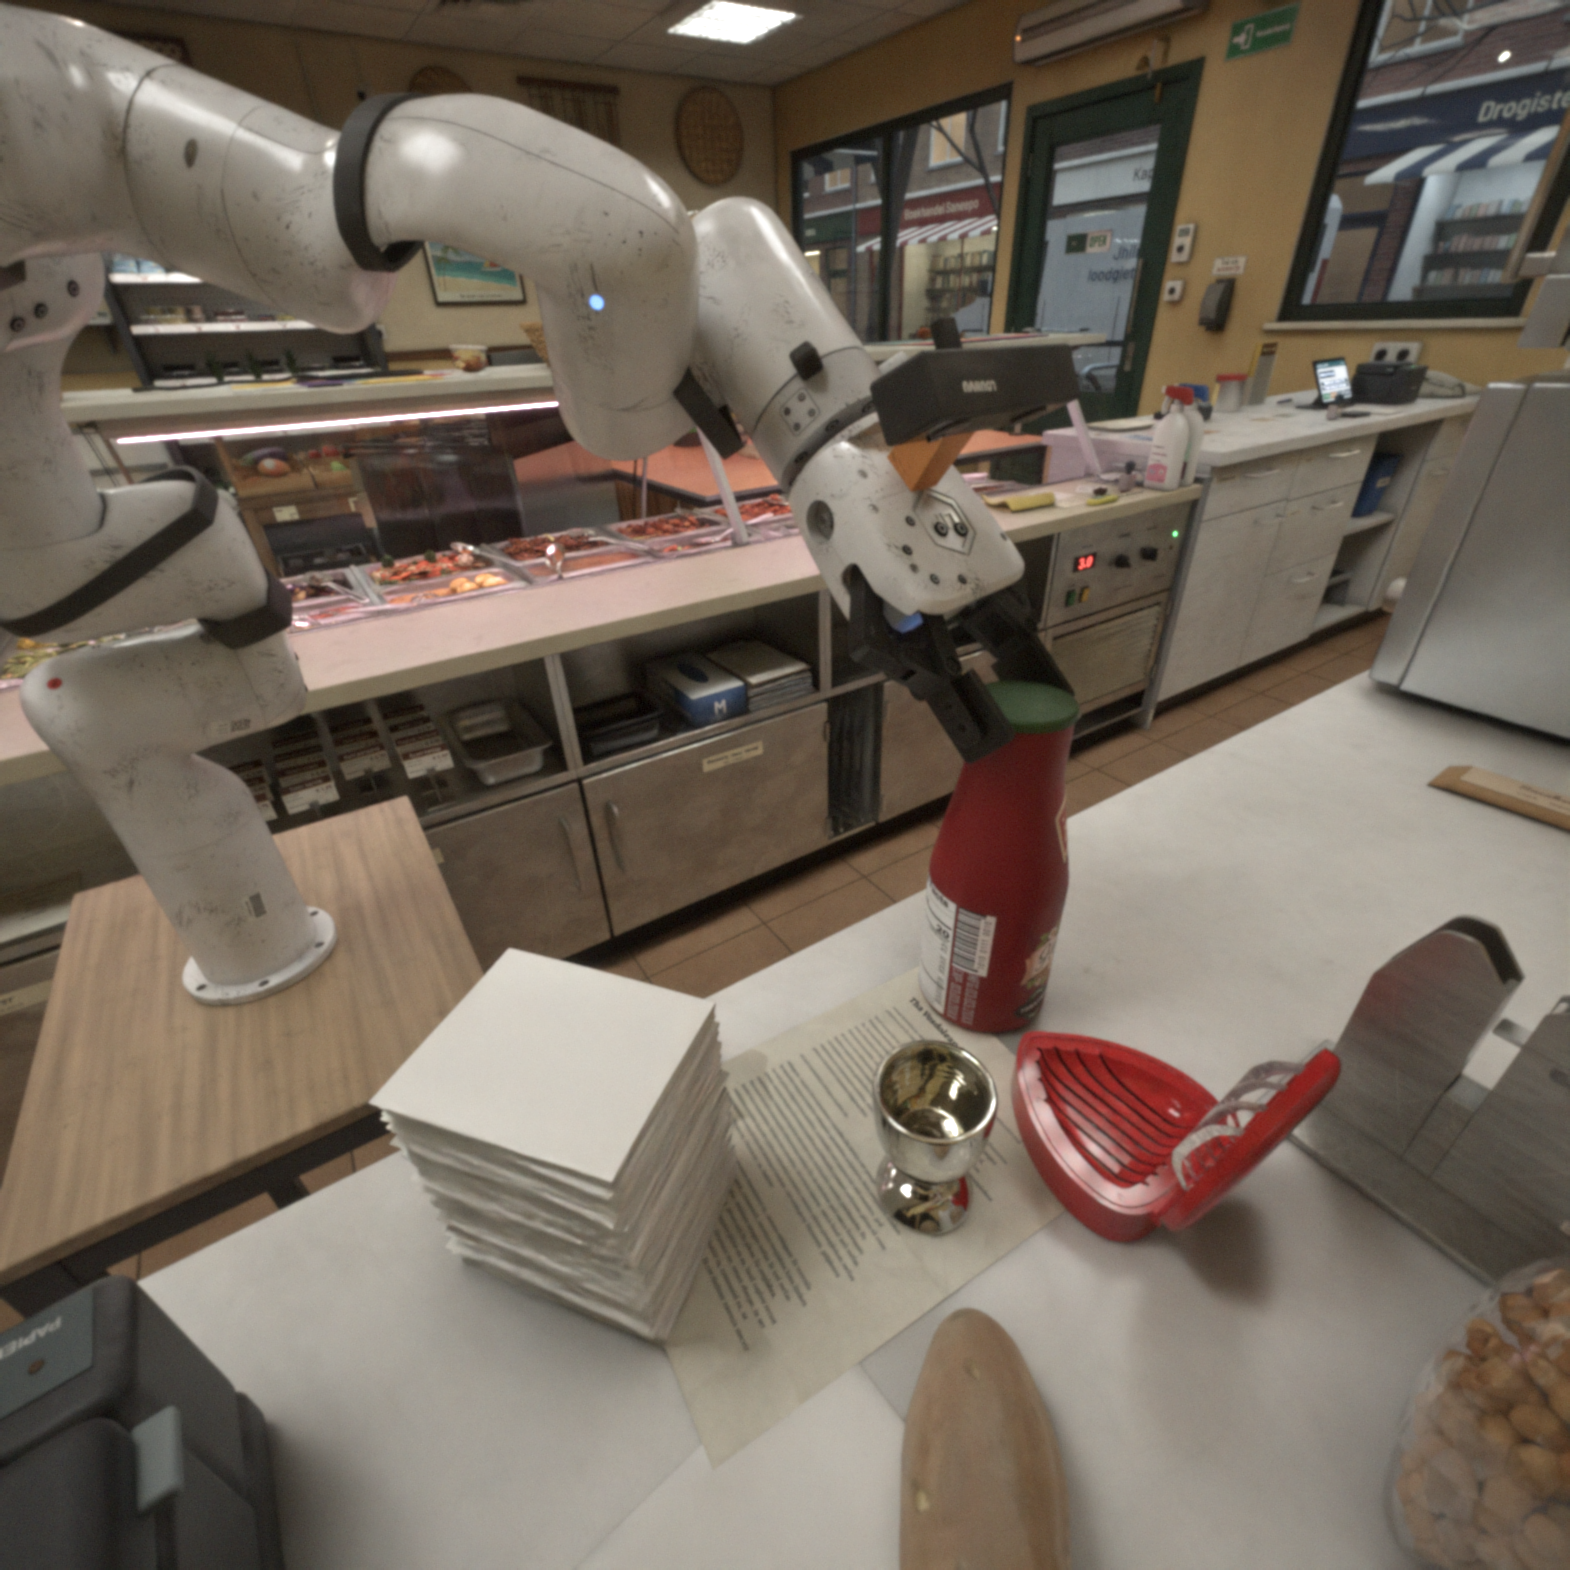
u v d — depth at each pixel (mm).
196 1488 236
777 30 4531
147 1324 249
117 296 4332
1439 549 755
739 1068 454
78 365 4571
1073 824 655
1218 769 723
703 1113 339
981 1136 329
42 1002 1148
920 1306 343
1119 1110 407
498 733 1620
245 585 569
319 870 853
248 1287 361
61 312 424
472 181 307
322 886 828
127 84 333
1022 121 4401
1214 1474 292
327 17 4345
